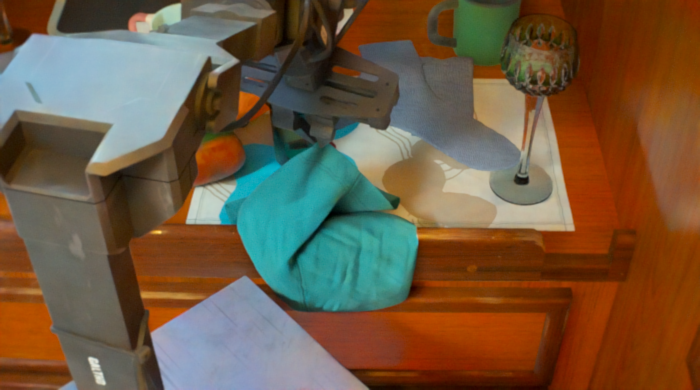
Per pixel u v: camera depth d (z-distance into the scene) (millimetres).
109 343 461
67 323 458
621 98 1020
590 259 984
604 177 1073
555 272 983
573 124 1141
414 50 1240
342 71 1215
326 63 815
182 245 968
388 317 1042
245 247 946
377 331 1058
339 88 830
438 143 1108
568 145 1113
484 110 1158
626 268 978
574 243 1000
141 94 414
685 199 807
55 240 415
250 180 1069
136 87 418
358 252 948
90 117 397
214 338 882
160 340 880
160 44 470
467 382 1106
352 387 843
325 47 754
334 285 951
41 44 441
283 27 683
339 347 1078
